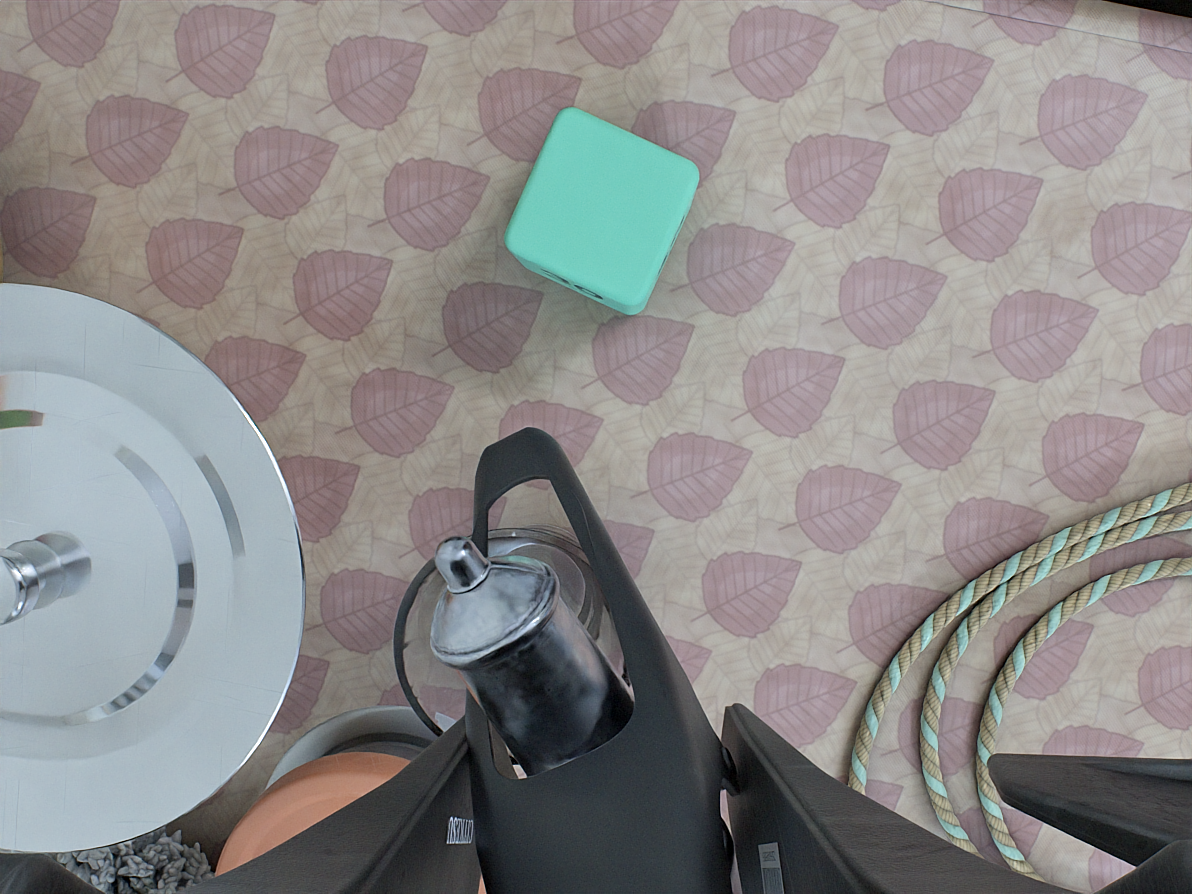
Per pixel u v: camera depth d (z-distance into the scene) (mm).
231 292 401
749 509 405
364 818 94
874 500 403
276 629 280
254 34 389
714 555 407
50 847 287
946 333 394
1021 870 410
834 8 382
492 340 400
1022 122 385
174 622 285
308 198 396
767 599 408
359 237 397
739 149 389
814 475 402
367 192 395
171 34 390
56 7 390
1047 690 410
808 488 403
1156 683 408
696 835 100
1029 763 128
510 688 108
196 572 285
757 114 387
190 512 284
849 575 407
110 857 378
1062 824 116
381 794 102
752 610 409
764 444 402
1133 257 389
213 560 285
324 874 79
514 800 112
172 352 270
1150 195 386
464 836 121
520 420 403
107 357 275
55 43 392
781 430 401
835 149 388
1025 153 386
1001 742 413
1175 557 402
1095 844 113
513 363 401
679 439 403
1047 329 393
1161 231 387
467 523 409
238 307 401
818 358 397
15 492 281
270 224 397
